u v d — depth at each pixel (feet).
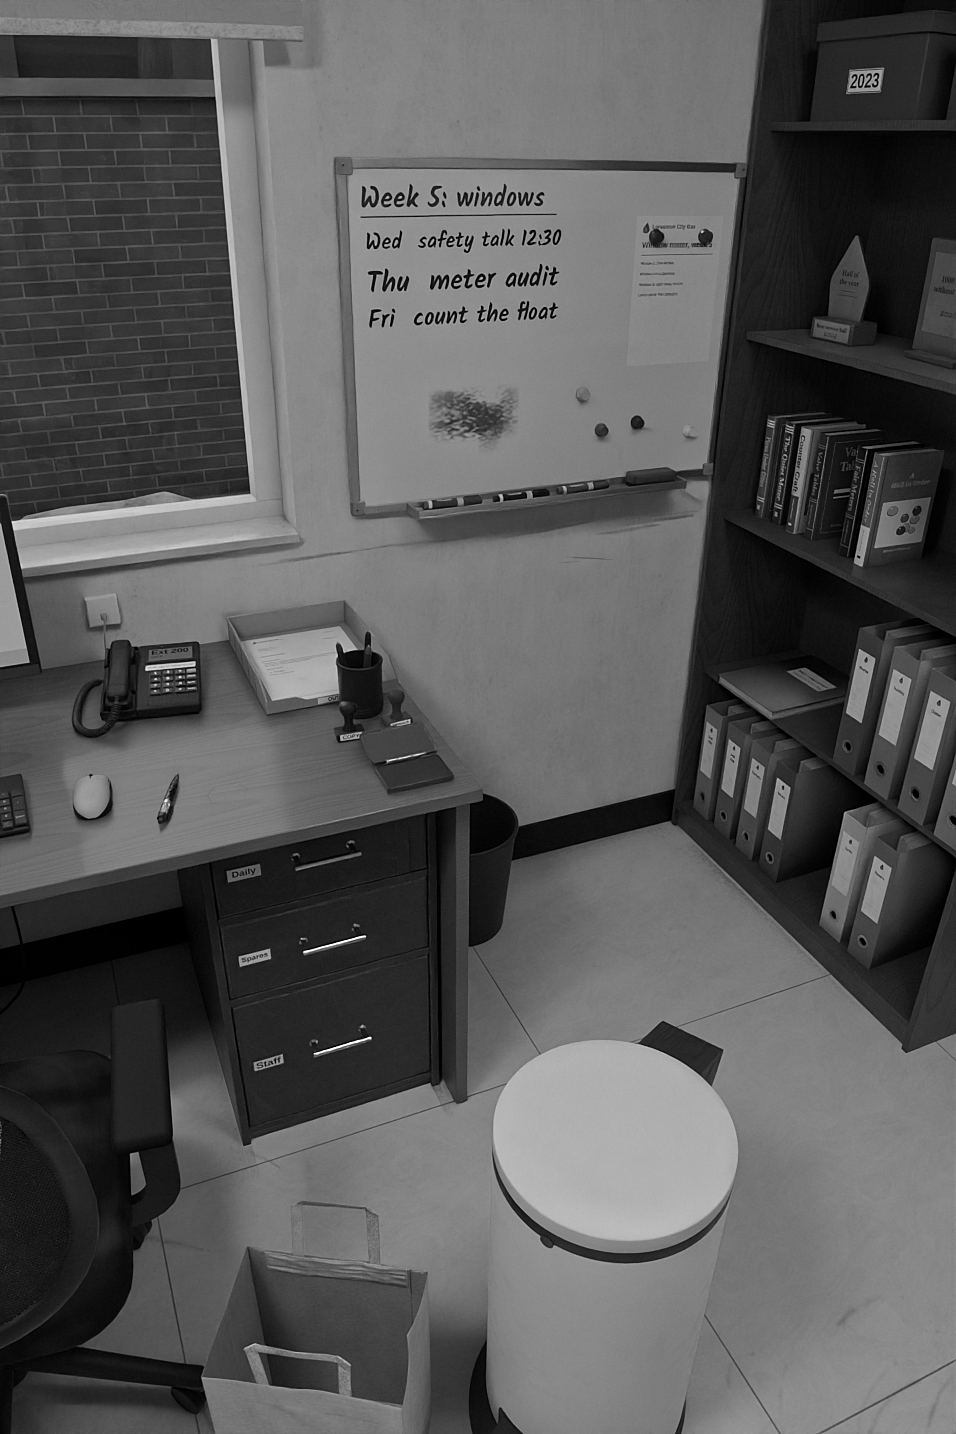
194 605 6.856
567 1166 3.993
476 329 6.704
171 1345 5.274
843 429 7.381
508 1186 3.996
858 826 7.288
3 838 4.971
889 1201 6.062
